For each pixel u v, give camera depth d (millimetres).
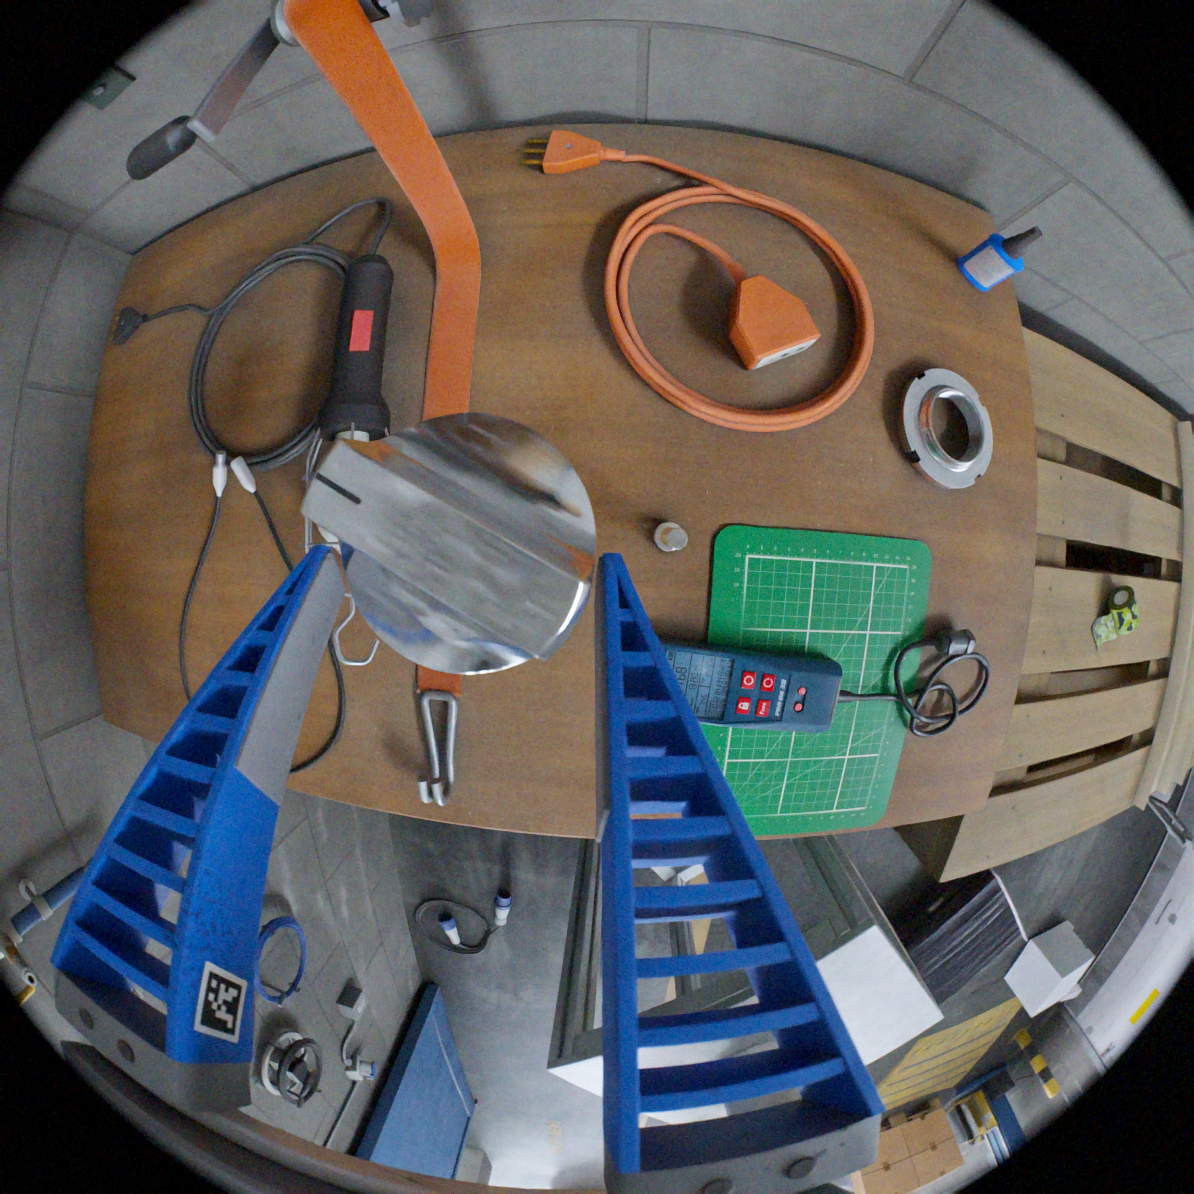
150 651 386
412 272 331
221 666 85
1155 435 424
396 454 109
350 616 326
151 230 317
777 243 313
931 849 579
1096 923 1308
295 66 172
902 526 333
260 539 363
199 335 345
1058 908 1297
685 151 305
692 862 84
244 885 67
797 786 359
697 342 328
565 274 326
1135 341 344
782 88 233
